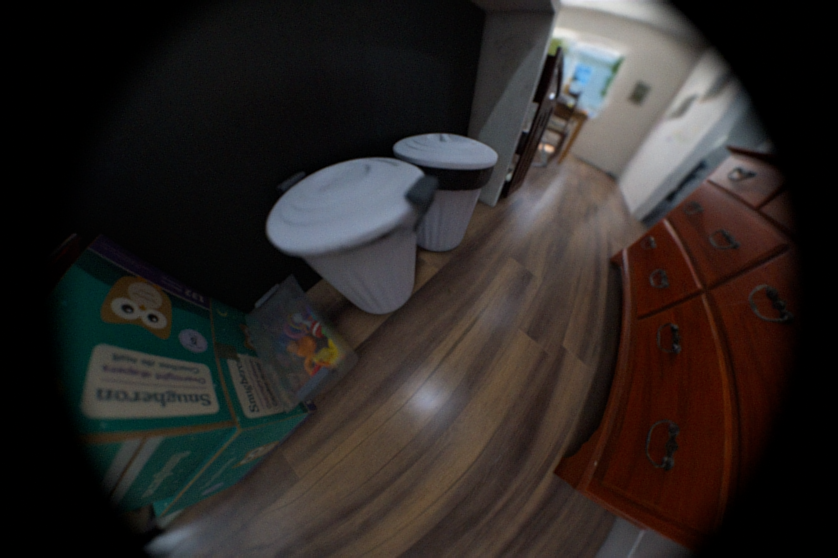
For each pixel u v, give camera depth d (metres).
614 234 0.879
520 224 0.804
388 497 0.277
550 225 0.827
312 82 0.179
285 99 0.172
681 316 0.202
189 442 0.078
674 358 0.182
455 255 0.673
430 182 0.220
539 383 0.432
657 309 0.298
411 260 0.391
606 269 0.682
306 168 0.316
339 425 0.371
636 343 0.327
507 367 0.463
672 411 0.128
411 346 0.495
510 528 0.214
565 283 0.622
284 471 0.275
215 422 0.122
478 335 0.514
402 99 0.339
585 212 0.980
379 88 0.277
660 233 0.372
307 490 0.259
